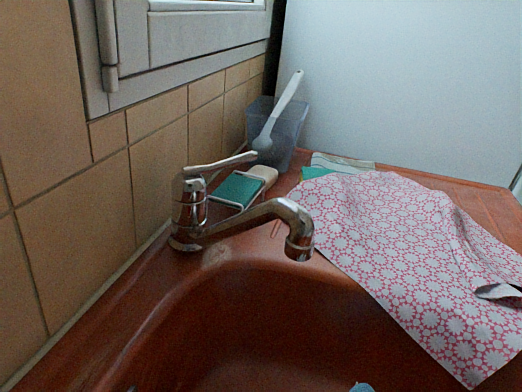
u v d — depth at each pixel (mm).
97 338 358
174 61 429
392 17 743
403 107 817
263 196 626
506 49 715
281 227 563
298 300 497
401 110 821
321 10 775
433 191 651
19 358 314
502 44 713
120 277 428
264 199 637
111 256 416
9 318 293
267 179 654
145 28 358
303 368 533
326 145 909
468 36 722
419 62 767
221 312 500
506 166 811
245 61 728
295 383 523
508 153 798
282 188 681
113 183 387
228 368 529
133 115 394
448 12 713
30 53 255
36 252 303
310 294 488
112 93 349
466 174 844
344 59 806
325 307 490
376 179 729
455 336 432
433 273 494
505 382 422
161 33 388
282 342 532
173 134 495
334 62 815
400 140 852
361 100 836
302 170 671
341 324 493
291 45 825
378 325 477
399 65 780
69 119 305
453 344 432
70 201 329
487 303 456
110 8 301
